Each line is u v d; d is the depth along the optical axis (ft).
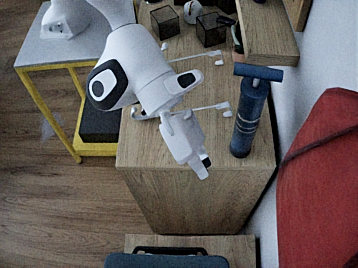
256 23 2.279
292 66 2.203
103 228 5.192
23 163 5.877
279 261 1.542
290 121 2.417
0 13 8.739
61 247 5.015
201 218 4.052
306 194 1.248
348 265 0.768
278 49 2.134
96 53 3.395
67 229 5.187
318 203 1.111
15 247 4.988
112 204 5.411
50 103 6.604
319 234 1.070
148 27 3.536
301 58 2.084
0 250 4.943
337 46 1.465
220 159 2.666
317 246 1.086
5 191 5.567
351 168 0.909
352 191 0.859
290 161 1.556
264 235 3.251
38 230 5.170
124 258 2.731
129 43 1.815
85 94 6.044
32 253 4.943
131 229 5.175
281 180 1.692
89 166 5.801
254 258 3.317
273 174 2.974
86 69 7.040
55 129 4.718
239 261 3.312
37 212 5.348
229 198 3.333
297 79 2.204
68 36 3.541
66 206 5.406
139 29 1.851
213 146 2.731
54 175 5.726
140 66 1.823
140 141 2.787
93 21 3.696
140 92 1.861
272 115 3.030
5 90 6.915
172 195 3.271
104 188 5.569
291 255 1.395
